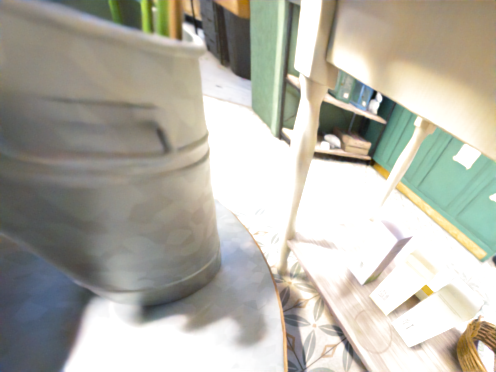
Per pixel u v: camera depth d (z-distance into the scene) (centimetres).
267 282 35.9
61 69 9.4
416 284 41.0
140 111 12.3
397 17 19.2
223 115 148.4
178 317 26.9
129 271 20.2
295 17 114.1
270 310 32.6
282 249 59.2
